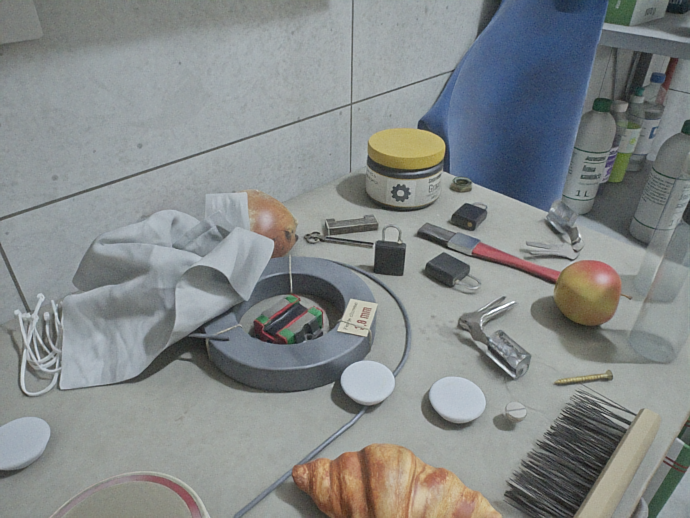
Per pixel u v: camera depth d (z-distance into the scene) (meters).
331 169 0.747
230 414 0.418
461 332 0.497
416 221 0.661
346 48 0.671
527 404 0.428
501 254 0.587
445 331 0.498
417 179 0.653
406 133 0.699
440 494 0.330
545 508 0.352
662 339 0.491
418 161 0.641
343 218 0.666
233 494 0.363
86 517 0.298
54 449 0.391
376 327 0.502
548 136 0.920
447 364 0.464
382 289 0.549
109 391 0.437
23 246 0.491
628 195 1.327
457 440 0.400
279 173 0.680
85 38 0.454
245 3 0.546
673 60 1.513
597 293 0.469
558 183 0.964
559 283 0.494
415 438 0.401
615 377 0.452
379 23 0.694
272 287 0.532
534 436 0.403
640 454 0.358
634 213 1.253
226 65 0.561
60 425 0.409
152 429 0.406
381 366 0.439
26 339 0.464
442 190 0.729
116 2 0.460
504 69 0.890
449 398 0.416
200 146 0.580
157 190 0.565
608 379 0.447
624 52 1.345
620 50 1.321
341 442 0.398
